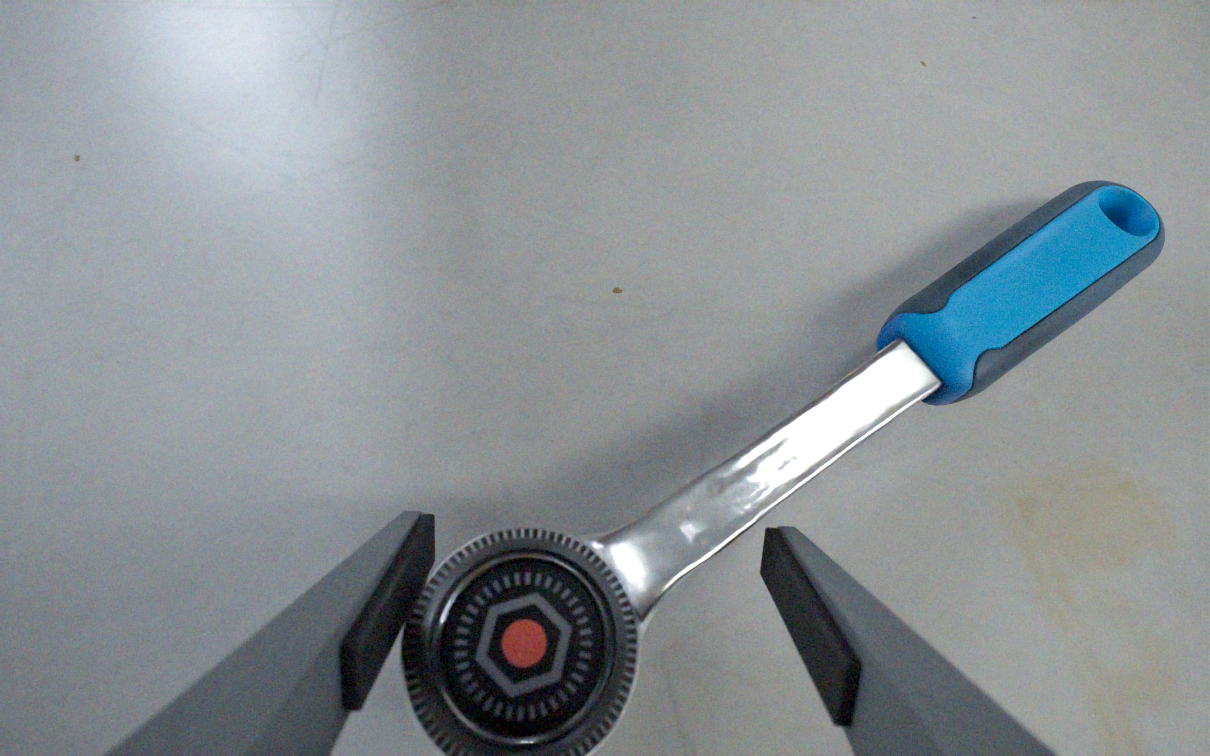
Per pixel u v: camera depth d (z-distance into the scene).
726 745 0.098
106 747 0.094
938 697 0.058
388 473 0.111
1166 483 0.118
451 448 0.114
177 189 0.132
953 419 0.121
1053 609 0.108
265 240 0.129
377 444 0.113
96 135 0.137
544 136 0.143
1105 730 0.101
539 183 0.138
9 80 0.141
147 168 0.134
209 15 0.152
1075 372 0.126
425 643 0.071
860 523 0.112
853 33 0.161
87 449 0.110
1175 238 0.141
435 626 0.072
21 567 0.102
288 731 0.054
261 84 0.145
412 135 0.141
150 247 0.127
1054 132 0.151
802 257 0.134
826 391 0.103
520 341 0.123
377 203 0.134
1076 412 0.123
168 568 0.104
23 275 0.123
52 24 0.148
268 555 0.105
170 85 0.143
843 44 0.159
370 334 0.122
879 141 0.147
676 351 0.124
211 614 0.101
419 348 0.121
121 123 0.138
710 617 0.105
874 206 0.140
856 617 0.071
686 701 0.100
